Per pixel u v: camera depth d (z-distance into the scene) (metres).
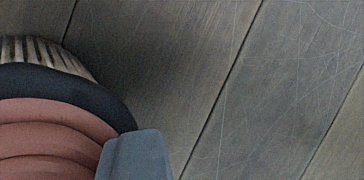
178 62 0.148
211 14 0.143
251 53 0.155
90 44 0.135
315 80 0.170
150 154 0.084
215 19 0.144
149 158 0.082
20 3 0.122
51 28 0.128
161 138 0.097
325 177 0.200
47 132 0.093
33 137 0.091
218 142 0.169
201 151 0.168
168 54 0.145
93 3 0.129
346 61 0.171
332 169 0.199
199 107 0.159
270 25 0.152
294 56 0.162
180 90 0.153
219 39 0.148
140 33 0.139
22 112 0.094
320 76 0.170
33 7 0.124
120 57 0.140
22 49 0.115
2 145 0.088
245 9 0.146
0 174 0.085
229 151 0.173
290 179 0.192
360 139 0.196
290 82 0.167
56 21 0.128
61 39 0.131
